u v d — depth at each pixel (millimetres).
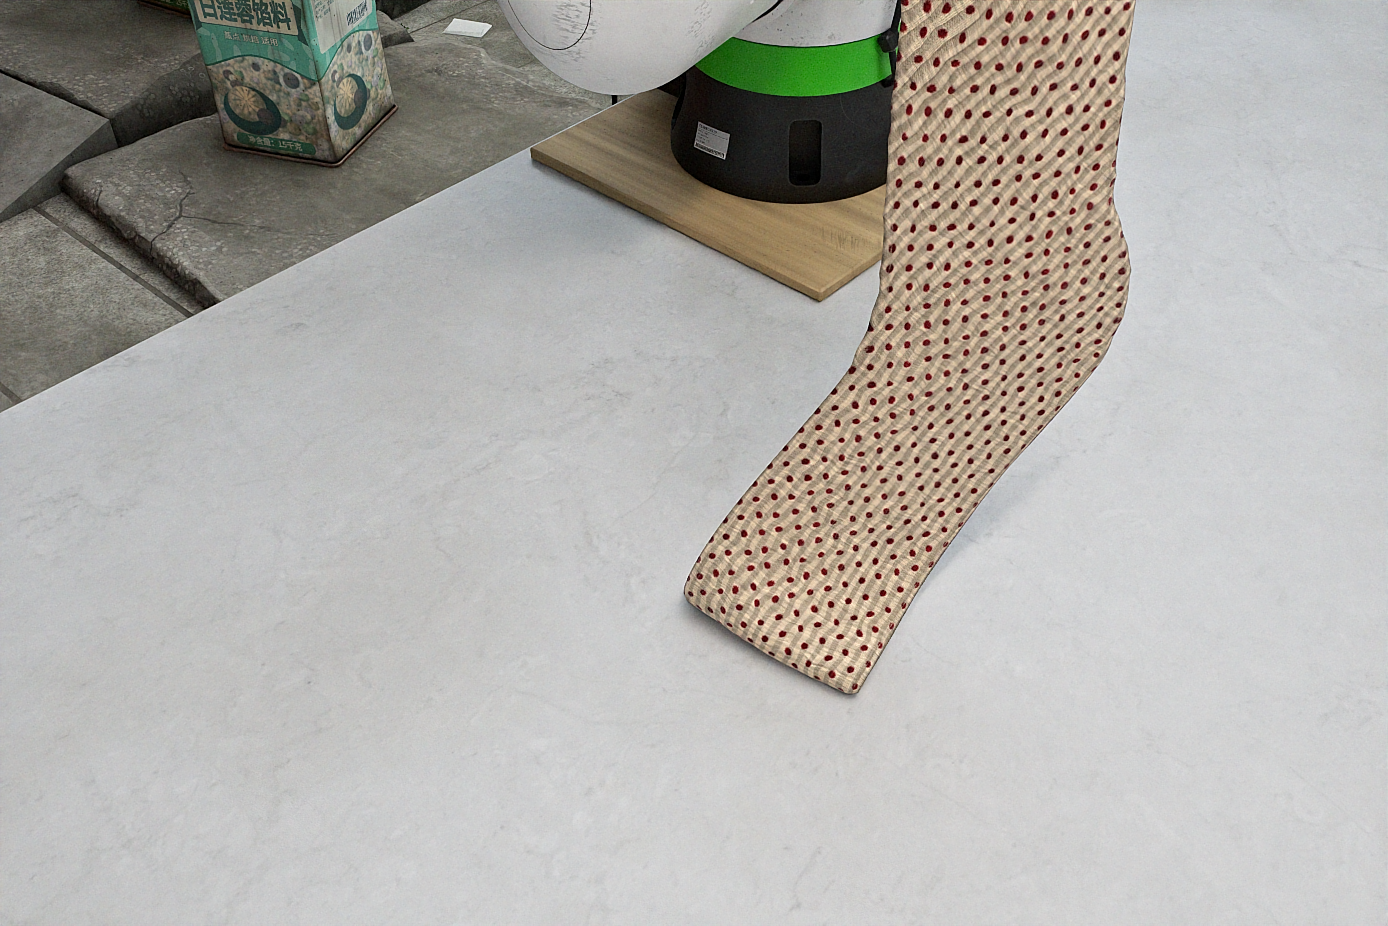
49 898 486
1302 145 878
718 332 733
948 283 479
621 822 507
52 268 2200
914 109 436
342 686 556
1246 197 831
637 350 722
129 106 2427
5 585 599
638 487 643
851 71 774
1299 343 722
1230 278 767
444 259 787
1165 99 926
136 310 2112
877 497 541
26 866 495
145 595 594
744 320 741
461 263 784
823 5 741
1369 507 629
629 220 817
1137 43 990
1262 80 945
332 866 494
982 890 485
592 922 477
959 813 509
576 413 683
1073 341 505
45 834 505
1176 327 733
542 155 861
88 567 607
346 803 514
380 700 550
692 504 634
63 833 505
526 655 567
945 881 488
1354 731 535
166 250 2163
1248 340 724
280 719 543
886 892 485
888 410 515
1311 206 823
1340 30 1003
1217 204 825
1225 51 979
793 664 551
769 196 812
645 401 690
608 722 541
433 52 2672
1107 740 533
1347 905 480
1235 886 485
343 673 561
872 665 545
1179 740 533
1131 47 985
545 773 523
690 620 581
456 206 830
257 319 745
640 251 792
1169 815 507
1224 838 500
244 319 745
